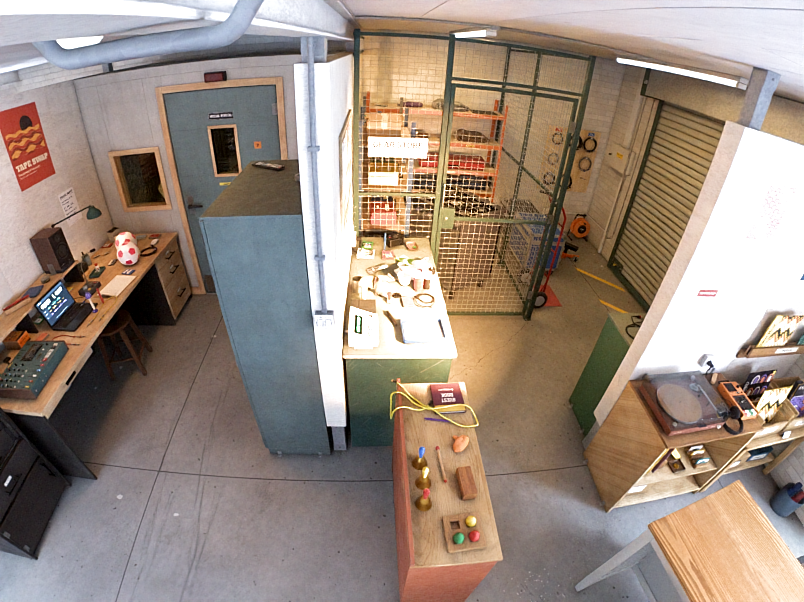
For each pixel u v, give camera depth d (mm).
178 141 2950
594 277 4612
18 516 1588
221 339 3386
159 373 2994
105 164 2973
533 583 1890
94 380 2848
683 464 2125
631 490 2184
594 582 1709
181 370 3045
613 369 2406
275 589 1809
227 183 3233
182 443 2493
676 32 970
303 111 1261
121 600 1606
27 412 1685
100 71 3748
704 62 1583
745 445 1914
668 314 1823
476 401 2989
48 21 139
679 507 2217
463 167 4582
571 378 3218
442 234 3756
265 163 1996
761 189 1391
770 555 1139
